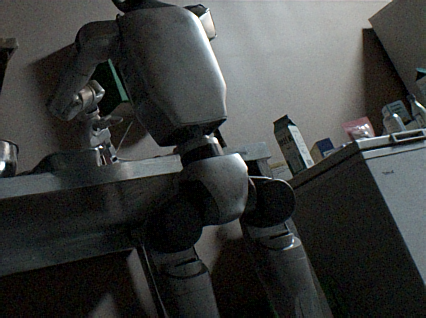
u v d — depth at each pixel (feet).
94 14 9.144
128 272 7.236
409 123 8.208
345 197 6.912
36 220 5.806
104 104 8.240
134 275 7.246
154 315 7.083
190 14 4.879
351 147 6.835
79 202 5.688
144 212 6.841
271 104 9.690
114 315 6.892
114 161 5.729
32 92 8.000
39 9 8.766
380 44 11.815
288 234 4.428
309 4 11.508
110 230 7.145
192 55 4.664
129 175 5.016
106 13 9.253
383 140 7.001
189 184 4.298
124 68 4.771
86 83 5.406
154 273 4.167
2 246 6.321
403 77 11.229
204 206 4.162
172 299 4.017
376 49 11.671
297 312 4.165
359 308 6.759
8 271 6.455
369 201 6.653
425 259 6.322
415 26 11.006
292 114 9.770
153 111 4.486
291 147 7.803
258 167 5.684
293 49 10.621
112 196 5.842
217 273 7.712
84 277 6.986
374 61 11.441
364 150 6.838
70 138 7.873
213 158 4.323
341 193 6.956
